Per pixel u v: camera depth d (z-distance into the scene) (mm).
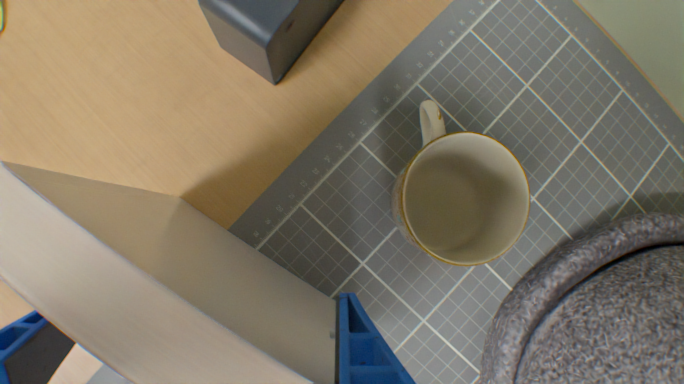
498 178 280
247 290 175
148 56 308
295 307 203
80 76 305
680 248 284
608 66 326
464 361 310
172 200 269
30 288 115
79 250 116
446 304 311
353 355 117
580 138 322
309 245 307
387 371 102
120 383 295
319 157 310
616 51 327
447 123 316
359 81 317
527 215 249
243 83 312
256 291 184
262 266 255
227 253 224
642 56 322
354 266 308
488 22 321
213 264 180
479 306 313
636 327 241
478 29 320
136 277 117
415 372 308
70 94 304
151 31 309
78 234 116
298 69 314
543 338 276
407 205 303
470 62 319
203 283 145
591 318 261
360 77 317
